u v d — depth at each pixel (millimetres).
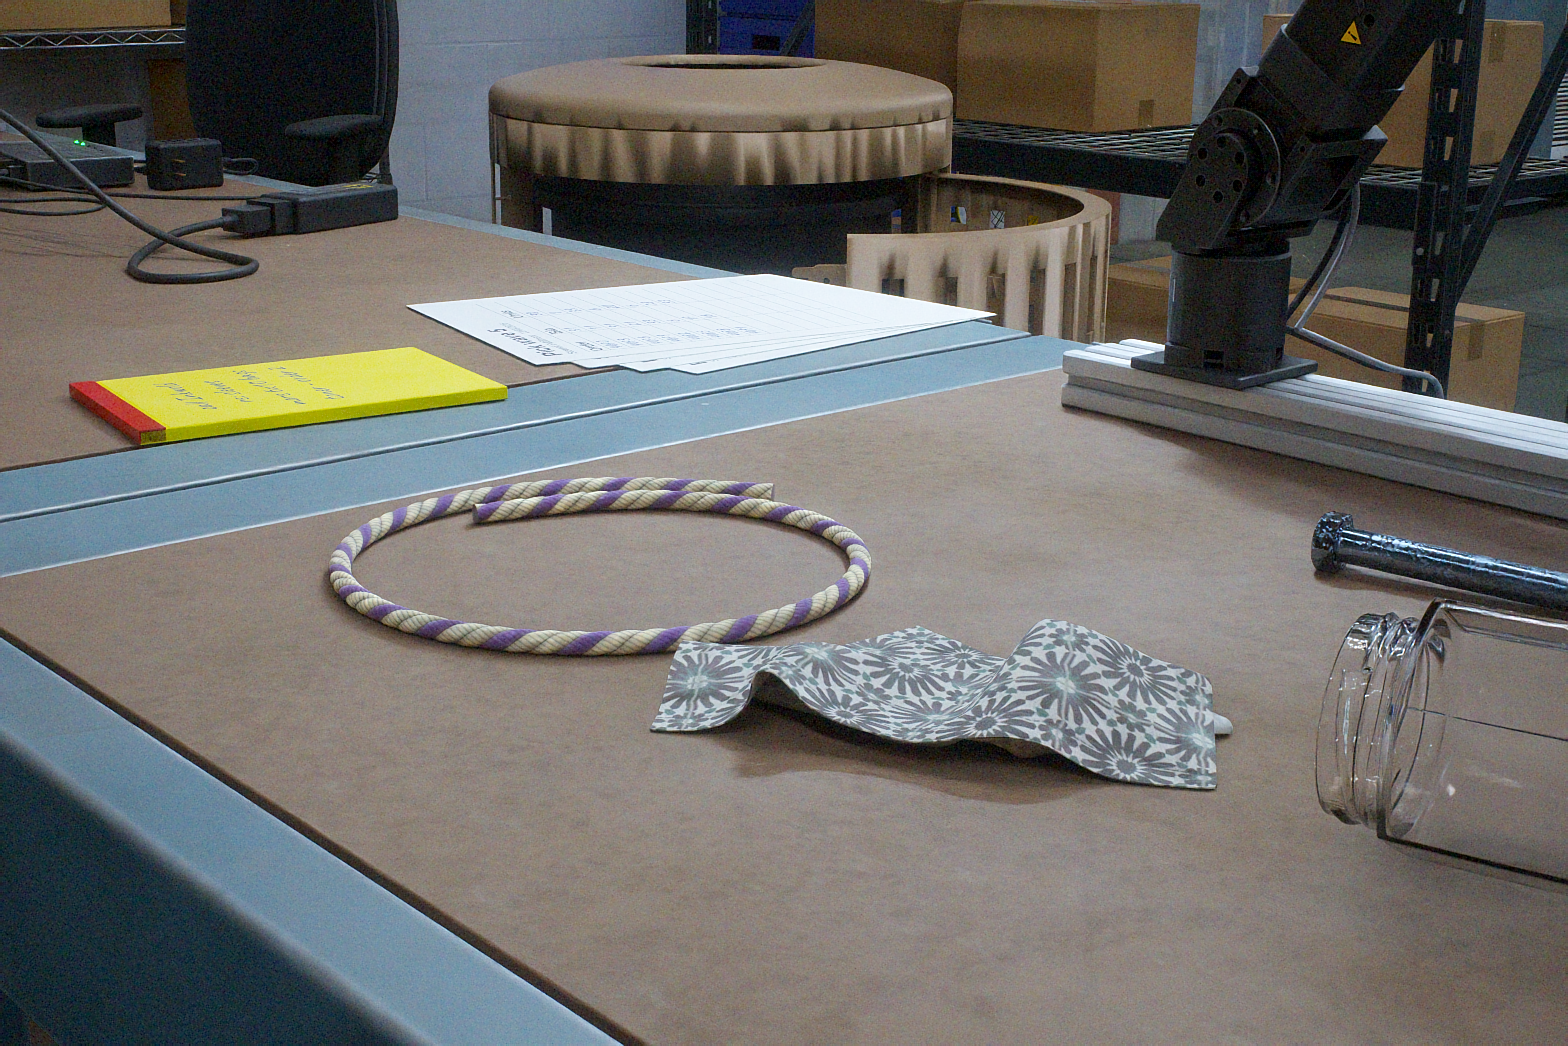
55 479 977
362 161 3935
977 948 541
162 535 892
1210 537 904
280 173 3968
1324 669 746
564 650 747
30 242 1661
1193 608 810
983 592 826
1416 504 959
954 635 776
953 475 999
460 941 544
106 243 1660
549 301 1423
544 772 648
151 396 1109
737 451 1039
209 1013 583
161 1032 613
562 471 998
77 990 661
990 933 549
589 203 2926
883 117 2858
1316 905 567
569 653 747
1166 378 1086
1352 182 1045
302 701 704
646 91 2817
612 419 1106
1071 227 2554
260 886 573
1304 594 829
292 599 808
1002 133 4427
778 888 573
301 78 3900
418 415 1110
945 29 4467
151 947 607
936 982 523
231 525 908
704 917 556
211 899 570
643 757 661
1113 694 674
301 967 534
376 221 1785
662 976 525
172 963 597
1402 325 3746
